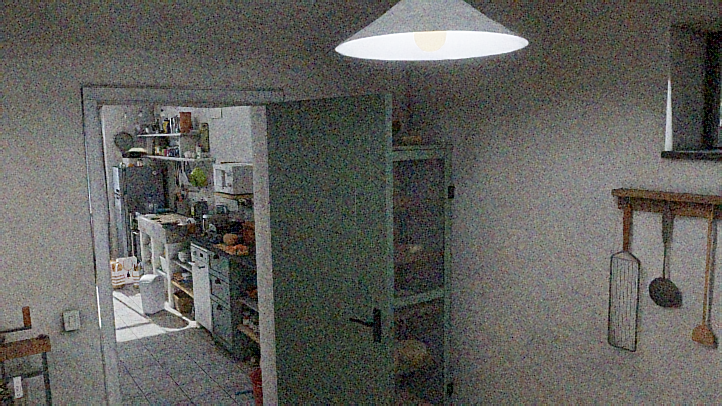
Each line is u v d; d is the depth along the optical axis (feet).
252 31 8.630
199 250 16.350
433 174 10.677
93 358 8.152
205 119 20.485
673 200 6.775
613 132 7.610
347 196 8.110
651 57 7.081
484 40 3.568
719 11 6.370
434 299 10.630
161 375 14.110
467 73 9.732
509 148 9.121
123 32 7.722
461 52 3.780
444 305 10.239
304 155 8.730
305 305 9.112
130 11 7.491
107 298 8.183
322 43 9.445
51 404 7.186
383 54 3.792
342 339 8.523
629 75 7.347
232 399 12.782
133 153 24.209
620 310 7.750
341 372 8.623
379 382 8.025
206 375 14.089
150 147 24.599
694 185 6.786
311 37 9.259
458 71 9.903
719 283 6.643
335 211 8.335
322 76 9.863
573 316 8.395
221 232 16.005
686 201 6.647
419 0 3.105
